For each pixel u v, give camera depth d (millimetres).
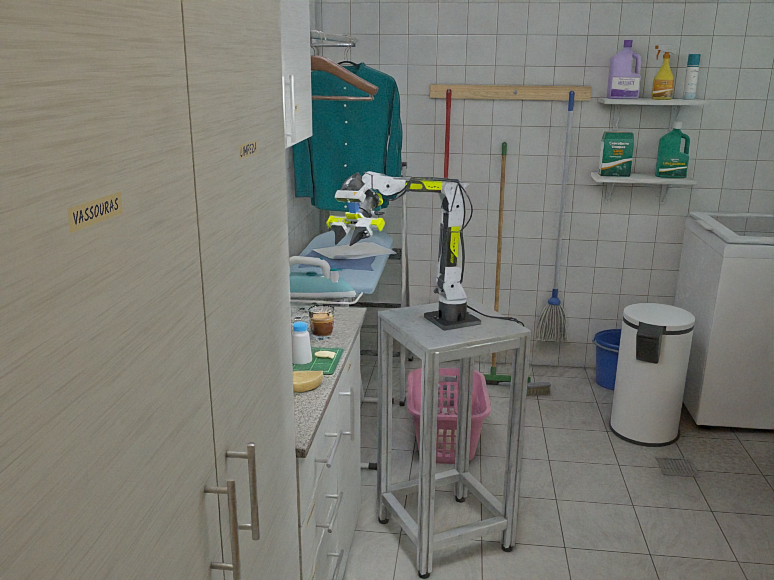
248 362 1183
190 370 931
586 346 4099
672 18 3527
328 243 3280
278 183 1318
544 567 2513
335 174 3263
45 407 609
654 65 3602
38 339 595
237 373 1127
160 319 832
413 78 3760
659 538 2670
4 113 538
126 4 718
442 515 2793
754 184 3720
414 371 3444
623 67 3487
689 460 3184
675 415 3283
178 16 844
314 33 2443
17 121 554
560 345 4116
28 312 579
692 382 3513
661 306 3329
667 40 3560
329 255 3076
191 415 942
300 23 2045
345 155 3221
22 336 573
